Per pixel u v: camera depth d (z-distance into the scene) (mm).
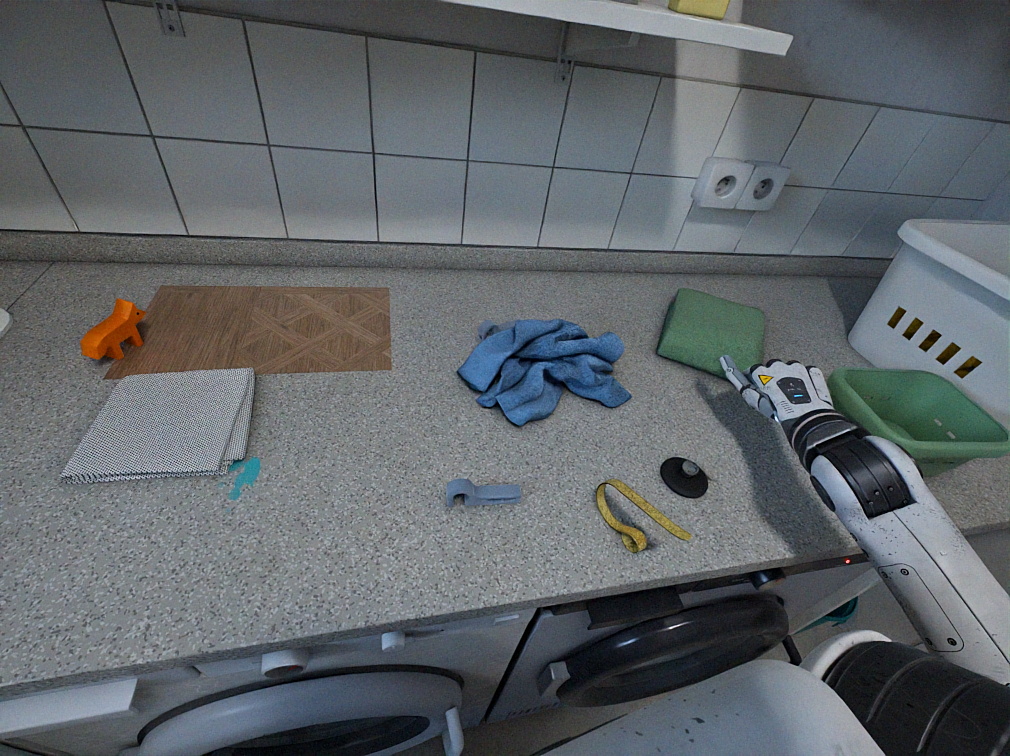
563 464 561
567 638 688
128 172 659
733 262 995
